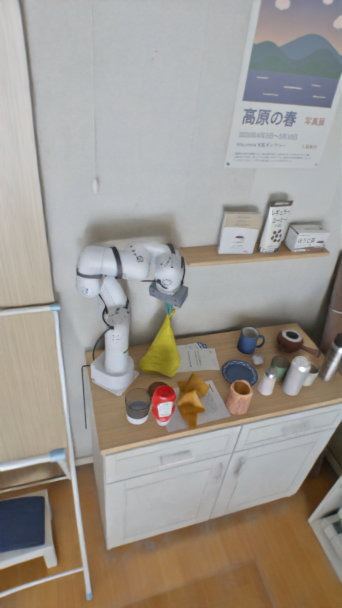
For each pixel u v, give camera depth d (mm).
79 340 1467
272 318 1747
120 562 1657
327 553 1760
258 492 1760
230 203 1292
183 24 927
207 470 1454
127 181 1134
